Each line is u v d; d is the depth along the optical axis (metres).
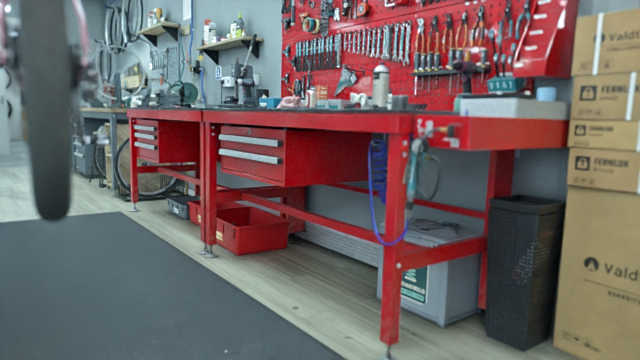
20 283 2.380
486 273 2.013
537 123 1.653
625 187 1.625
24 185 5.440
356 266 2.817
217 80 4.388
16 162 7.711
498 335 1.909
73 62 1.055
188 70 4.924
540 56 1.777
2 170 6.681
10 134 12.772
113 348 1.753
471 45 2.143
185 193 4.894
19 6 0.750
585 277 1.761
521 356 1.797
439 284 2.030
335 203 3.084
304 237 3.336
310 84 3.200
